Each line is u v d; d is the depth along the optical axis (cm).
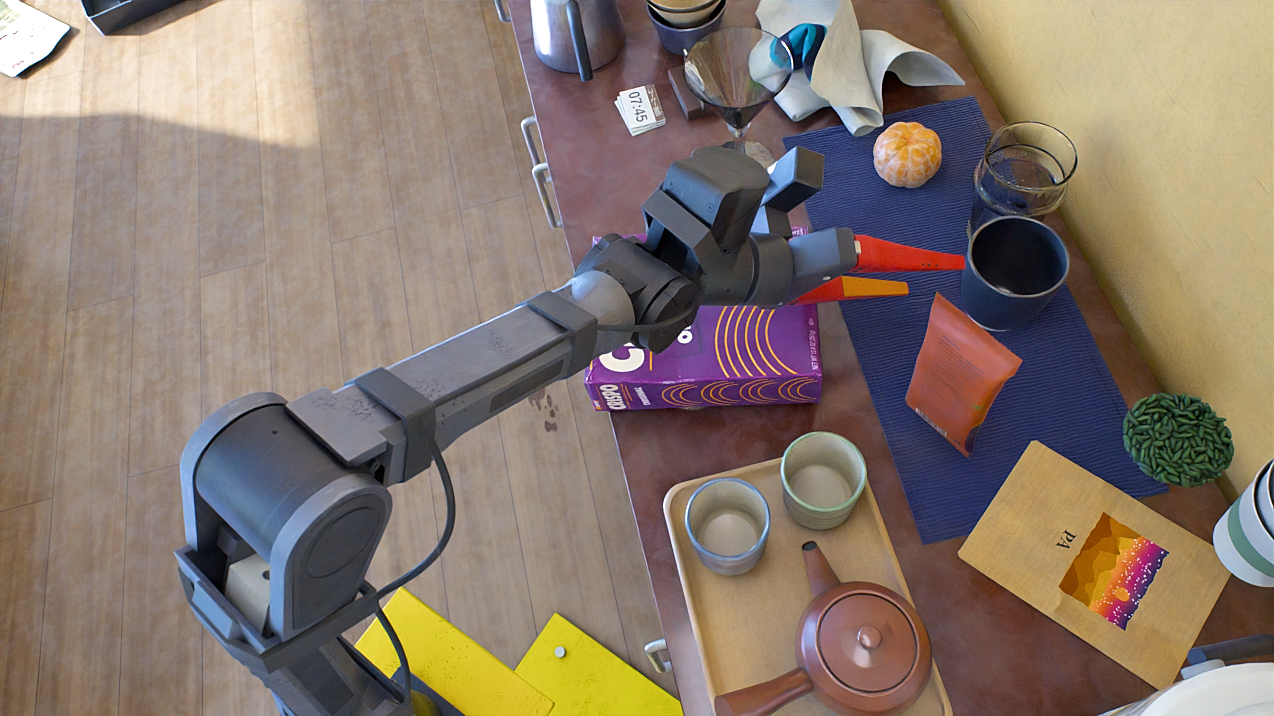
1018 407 83.3
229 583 48.2
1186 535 76.7
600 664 158.7
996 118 98.9
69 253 215.3
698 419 86.2
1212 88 68.9
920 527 79.2
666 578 79.6
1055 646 73.9
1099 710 71.5
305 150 222.9
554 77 108.5
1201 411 67.8
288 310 201.5
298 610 43.9
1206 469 65.9
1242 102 66.3
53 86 242.1
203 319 202.7
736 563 73.0
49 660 170.6
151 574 176.3
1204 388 79.4
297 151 223.0
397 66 233.0
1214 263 73.8
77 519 183.3
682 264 66.2
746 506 78.2
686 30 102.8
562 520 172.7
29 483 188.2
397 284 201.8
